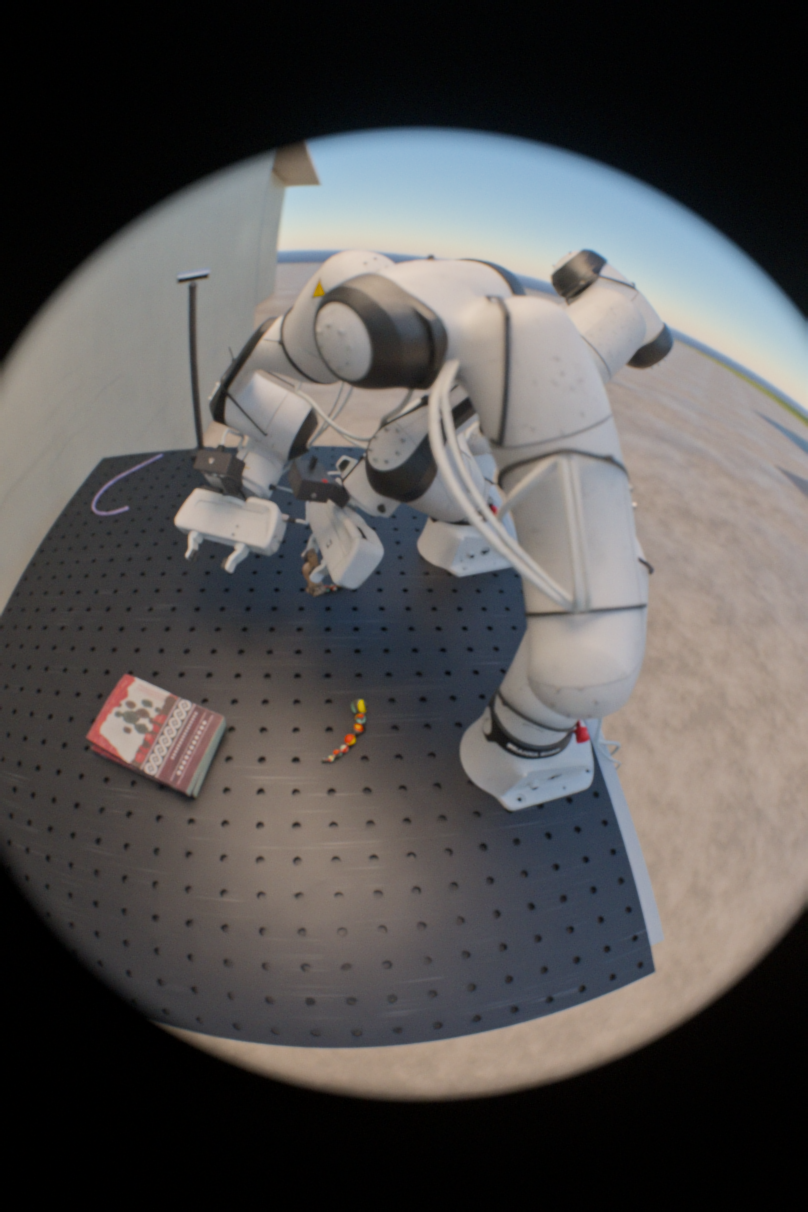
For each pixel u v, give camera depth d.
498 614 0.889
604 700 0.340
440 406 0.458
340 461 0.669
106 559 0.835
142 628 0.733
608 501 0.321
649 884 0.537
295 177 5.935
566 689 0.346
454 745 0.677
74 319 0.843
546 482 0.319
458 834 0.578
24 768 0.485
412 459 0.460
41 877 0.375
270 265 7.696
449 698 0.746
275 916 0.458
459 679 0.766
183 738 0.566
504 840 0.578
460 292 0.289
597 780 0.660
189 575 0.840
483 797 0.622
